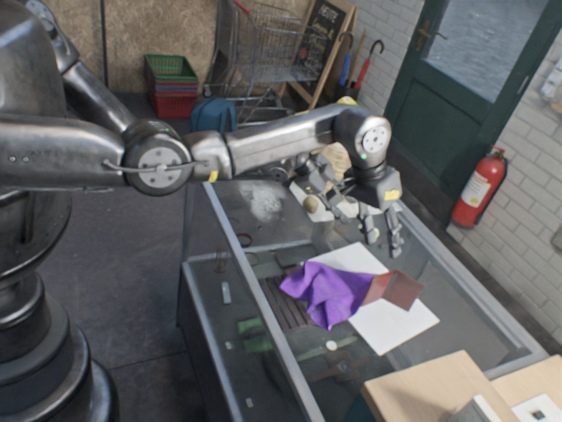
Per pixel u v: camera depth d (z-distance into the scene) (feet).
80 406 4.102
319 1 12.036
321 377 3.712
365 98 11.939
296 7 12.405
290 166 3.247
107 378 4.930
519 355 3.543
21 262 2.625
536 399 2.520
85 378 4.033
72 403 3.917
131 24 10.970
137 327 6.241
